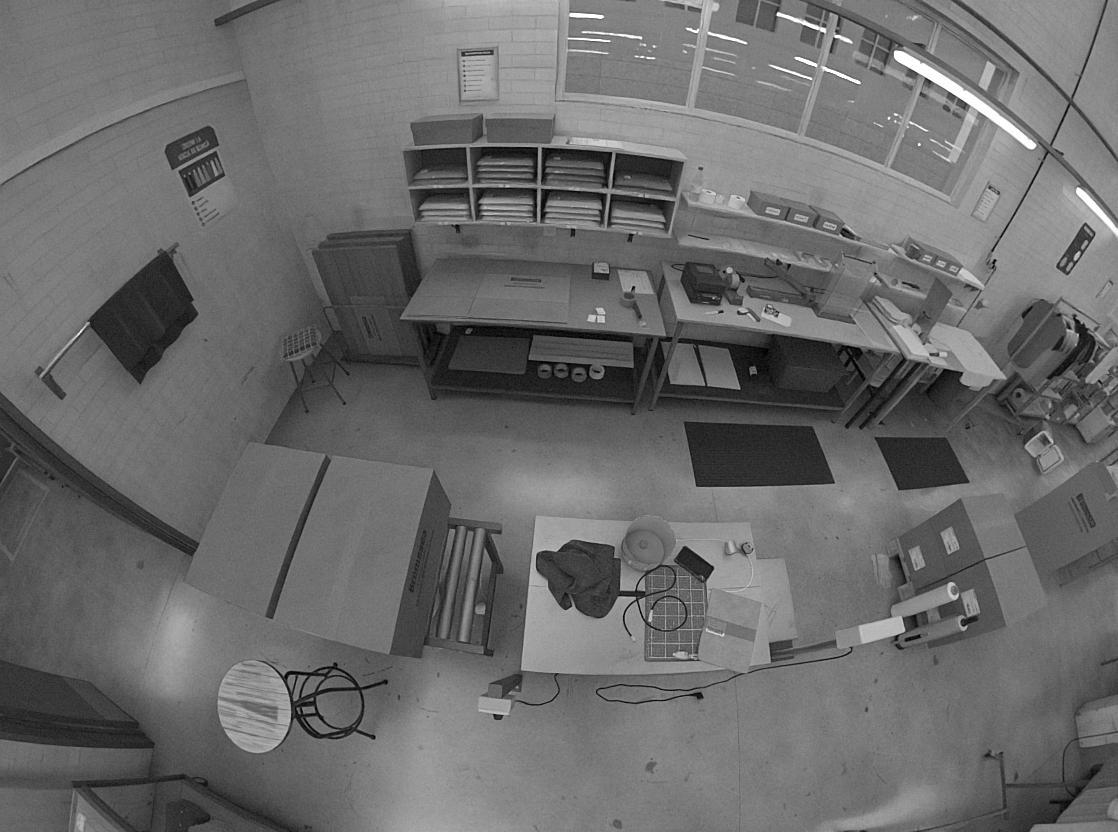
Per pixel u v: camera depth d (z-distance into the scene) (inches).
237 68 53.45
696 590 48.11
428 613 44.25
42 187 21.09
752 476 94.40
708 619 45.13
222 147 59.28
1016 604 39.07
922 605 57.38
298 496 42.08
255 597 32.67
